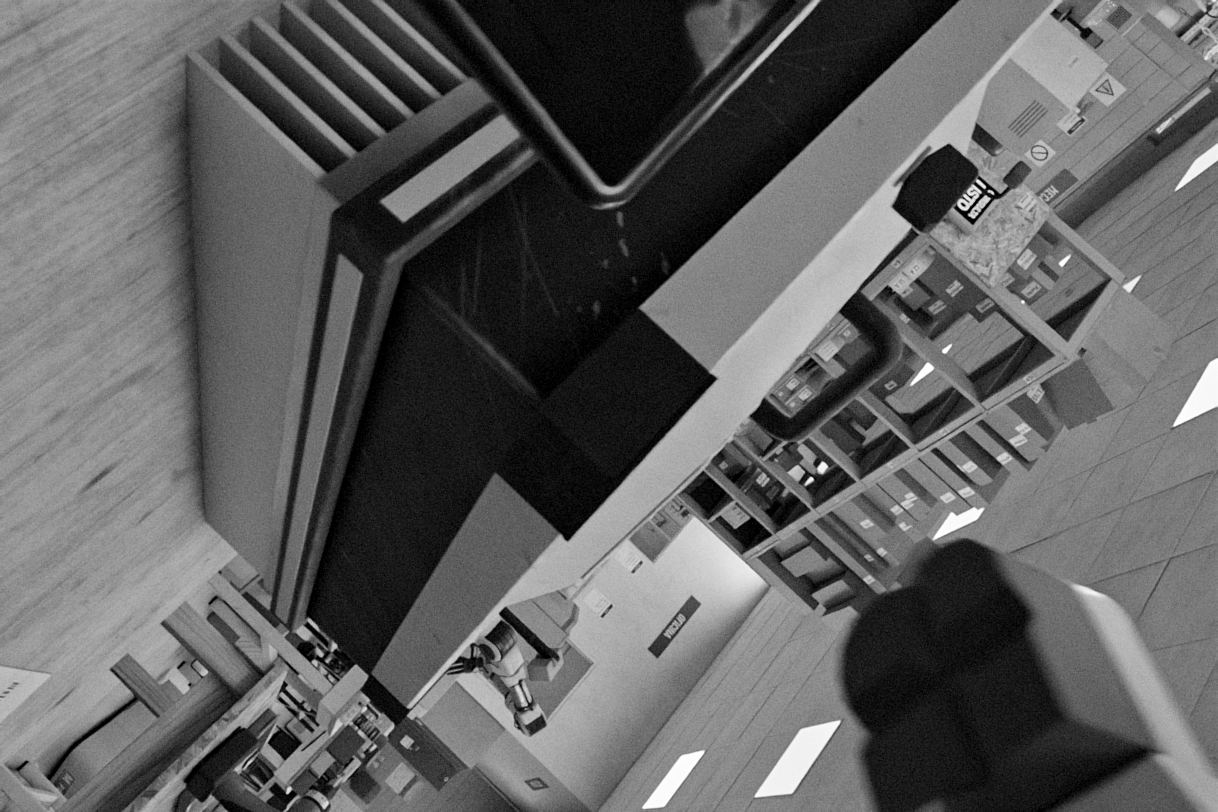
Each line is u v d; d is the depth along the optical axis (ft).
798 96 1.150
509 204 0.968
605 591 36.600
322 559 1.637
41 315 1.026
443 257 0.922
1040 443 14.817
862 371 1.669
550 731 34.300
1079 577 17.334
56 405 1.184
